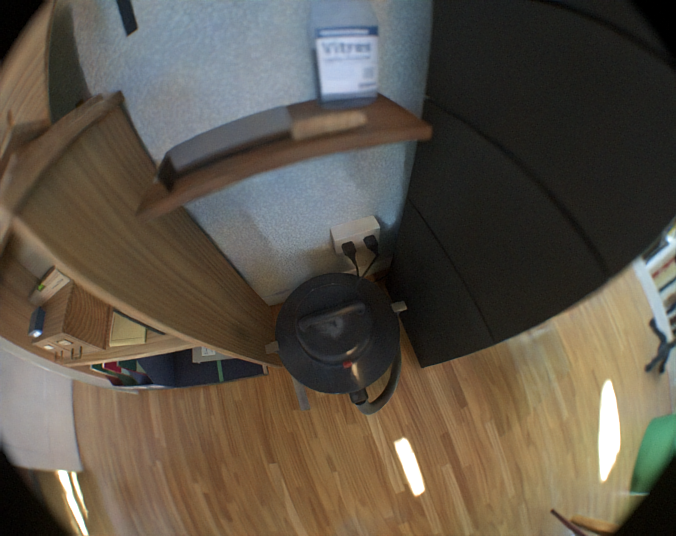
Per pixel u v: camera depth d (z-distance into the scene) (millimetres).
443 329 416
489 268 246
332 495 423
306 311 419
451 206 292
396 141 226
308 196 464
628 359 382
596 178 80
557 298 144
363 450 514
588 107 61
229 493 401
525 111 121
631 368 342
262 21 168
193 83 204
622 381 341
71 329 201
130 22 75
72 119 82
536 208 152
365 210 560
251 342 505
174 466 426
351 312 411
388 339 445
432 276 413
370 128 218
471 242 271
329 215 534
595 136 67
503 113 146
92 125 113
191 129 259
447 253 339
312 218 523
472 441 475
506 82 123
